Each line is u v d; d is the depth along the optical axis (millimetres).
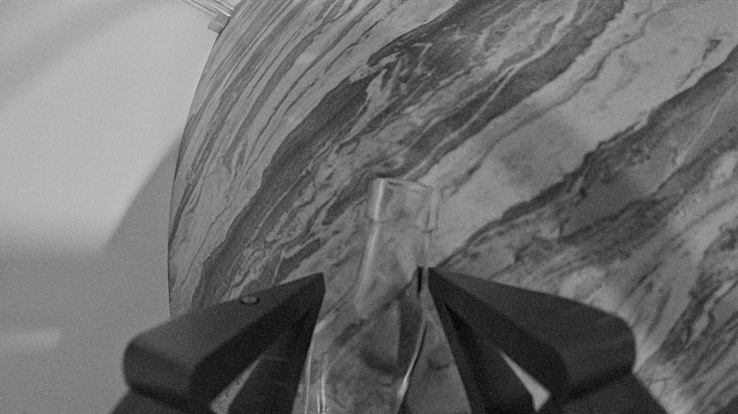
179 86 369
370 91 148
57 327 176
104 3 185
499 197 105
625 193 72
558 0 83
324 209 158
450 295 77
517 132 101
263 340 50
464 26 116
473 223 111
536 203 96
